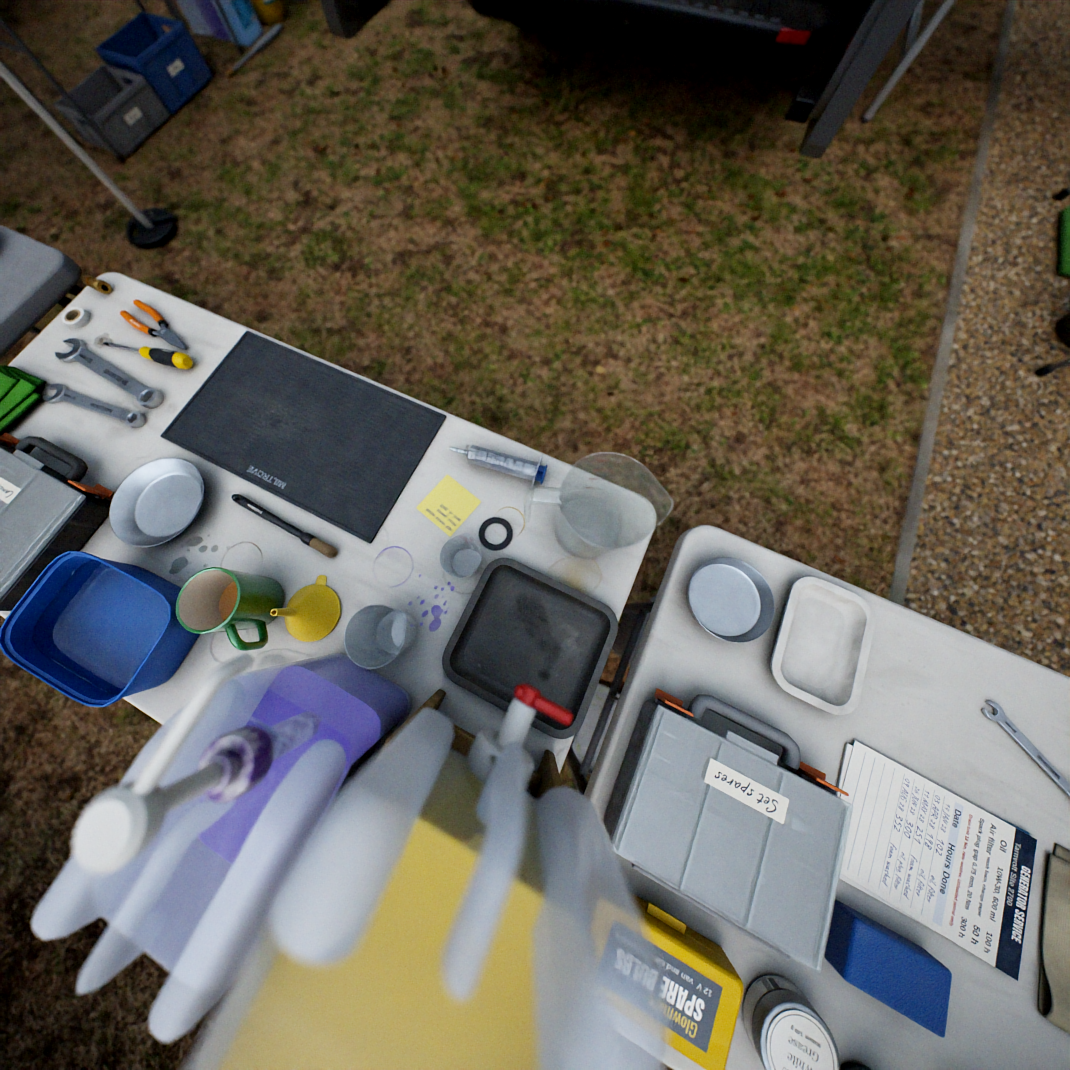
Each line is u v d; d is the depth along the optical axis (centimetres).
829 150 181.0
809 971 39.6
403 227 176.3
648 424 139.8
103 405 63.1
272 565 54.6
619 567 52.7
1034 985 38.6
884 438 136.2
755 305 155.1
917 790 43.5
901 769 44.1
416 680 49.4
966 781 44.0
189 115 204.9
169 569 55.0
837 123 95.5
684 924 39.1
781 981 38.7
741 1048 38.1
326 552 53.5
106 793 18.9
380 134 195.8
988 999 38.5
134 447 61.3
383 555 54.5
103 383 65.3
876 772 44.1
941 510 127.9
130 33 198.2
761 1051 35.6
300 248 174.7
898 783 43.7
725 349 149.5
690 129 188.5
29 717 118.7
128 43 199.0
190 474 58.5
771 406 141.7
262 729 28.3
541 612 50.9
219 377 64.4
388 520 56.0
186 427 61.7
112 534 57.0
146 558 55.7
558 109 197.4
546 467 54.2
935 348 146.7
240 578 45.4
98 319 69.7
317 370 64.1
